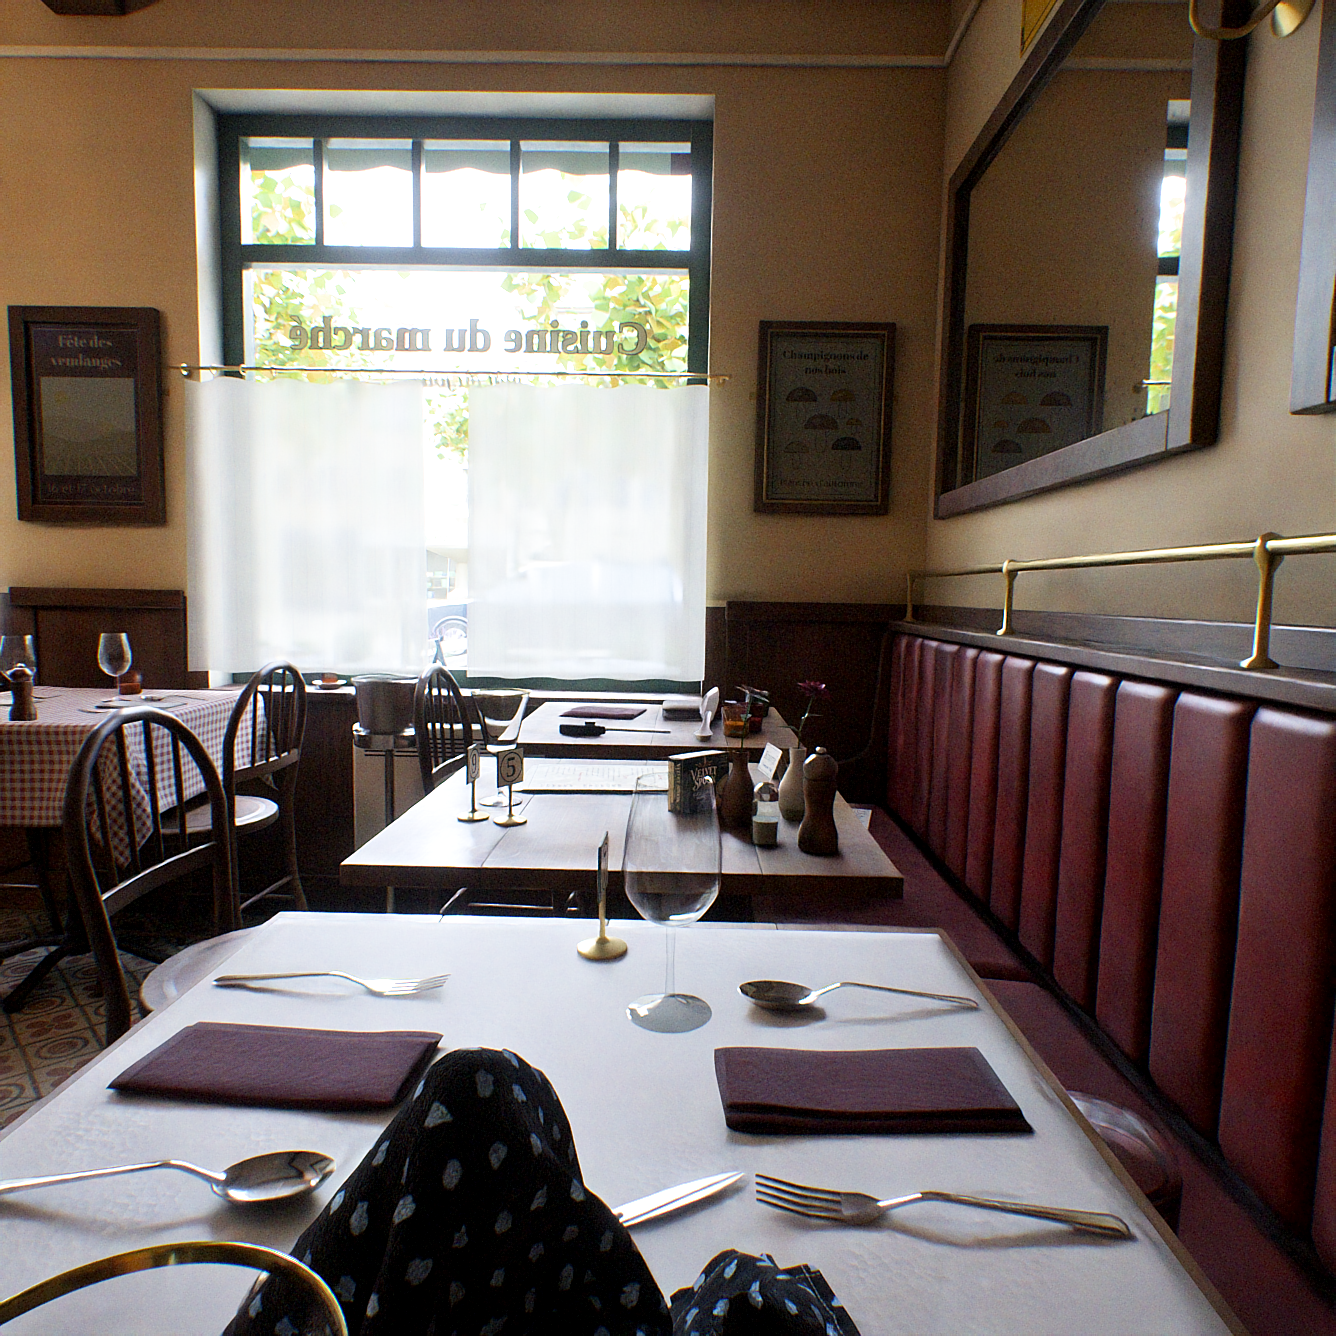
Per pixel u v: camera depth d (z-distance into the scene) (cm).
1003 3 214.4
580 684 293.4
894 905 177.9
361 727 251.2
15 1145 52.8
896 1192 50.2
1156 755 115.5
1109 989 126.0
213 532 271.5
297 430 264.7
